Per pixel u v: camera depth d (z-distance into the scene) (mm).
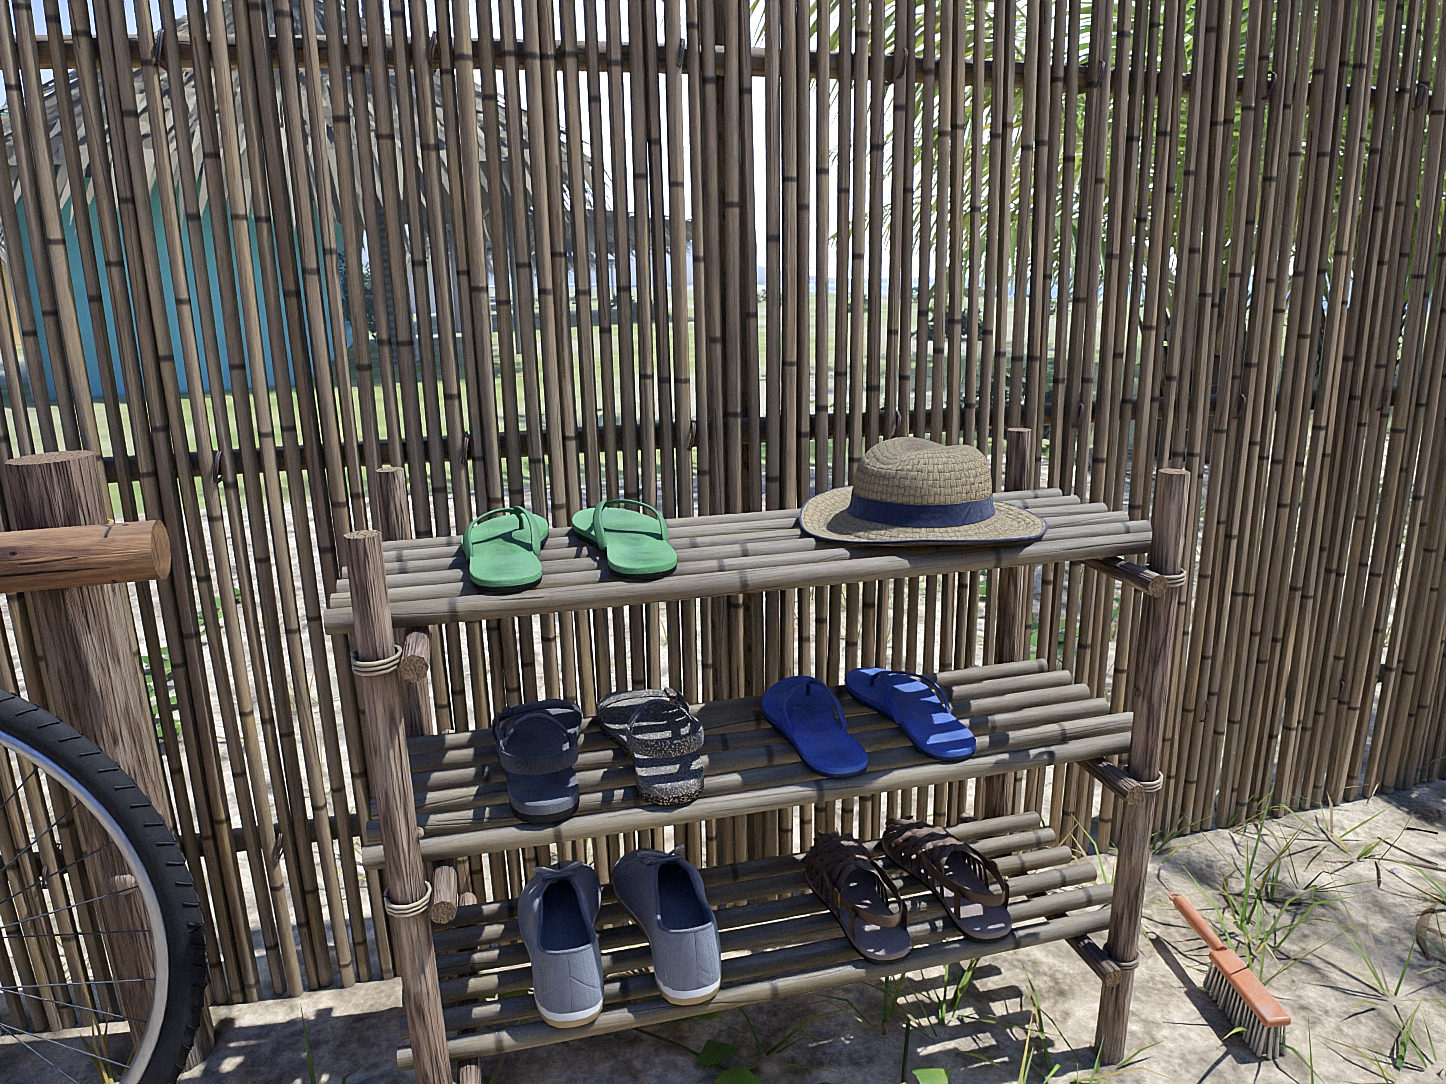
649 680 1448
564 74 1220
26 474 1056
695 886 1195
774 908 1305
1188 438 1584
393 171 1195
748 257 1329
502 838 1018
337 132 1170
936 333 1427
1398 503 1728
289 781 1354
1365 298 1606
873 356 1413
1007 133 1376
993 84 1357
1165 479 1072
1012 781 1659
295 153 1156
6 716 966
